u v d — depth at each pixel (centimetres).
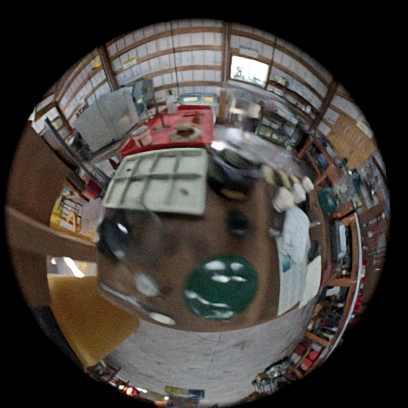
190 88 109.4
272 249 25.1
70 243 16.5
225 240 26.9
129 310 18.7
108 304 47.0
